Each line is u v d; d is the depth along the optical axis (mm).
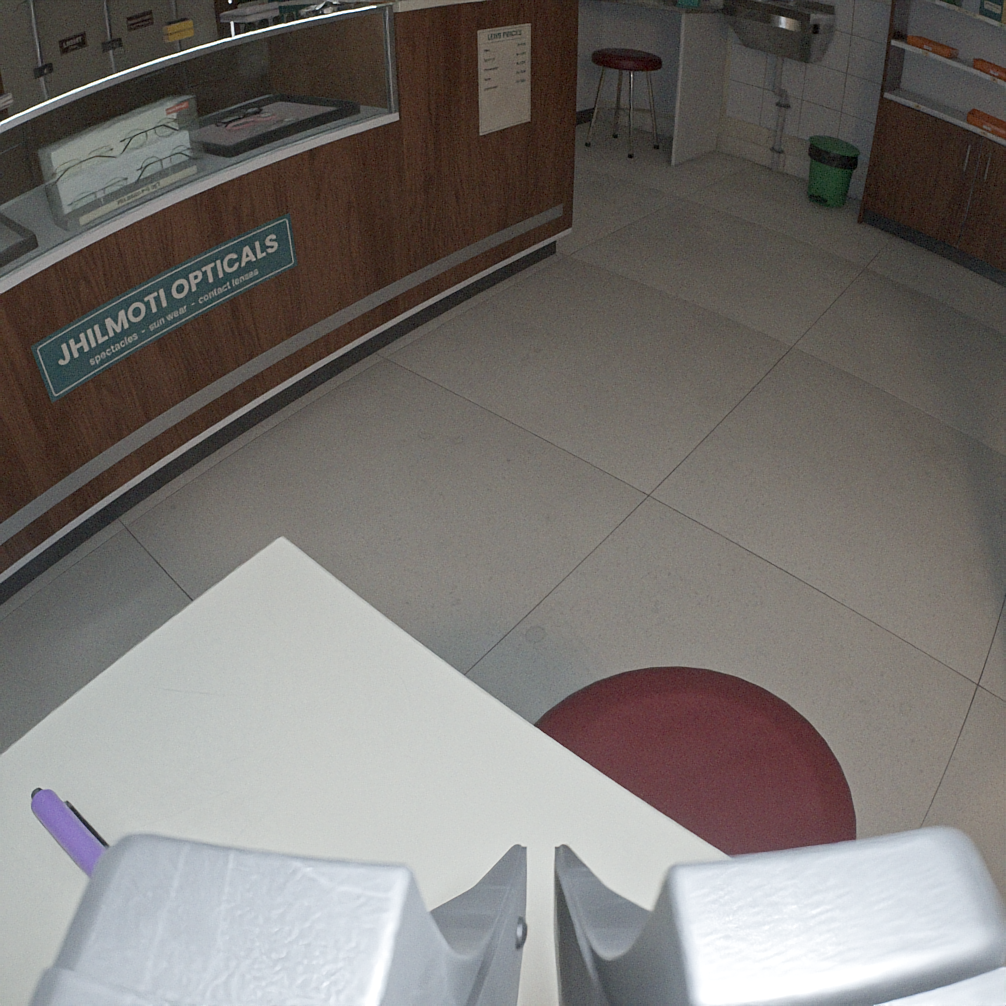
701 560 1423
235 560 1434
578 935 79
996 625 1272
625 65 2832
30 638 1279
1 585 1319
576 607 1349
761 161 3183
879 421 1742
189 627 383
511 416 1743
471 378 1854
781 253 2434
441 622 1329
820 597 1349
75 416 1281
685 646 1282
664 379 1850
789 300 2178
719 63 2939
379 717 347
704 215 2652
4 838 283
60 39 2150
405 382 1847
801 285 2259
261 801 313
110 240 1166
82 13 2152
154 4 2384
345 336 1779
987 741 1089
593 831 304
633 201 2729
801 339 2010
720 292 2195
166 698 350
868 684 1202
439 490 1569
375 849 298
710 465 1619
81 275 1153
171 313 1357
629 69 2844
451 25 1499
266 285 1516
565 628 1316
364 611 392
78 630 1300
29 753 320
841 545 1443
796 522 1491
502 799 316
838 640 1275
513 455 1645
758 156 3177
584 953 72
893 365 1934
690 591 1370
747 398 1798
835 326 2075
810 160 2793
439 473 1607
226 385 1560
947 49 1986
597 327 2027
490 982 69
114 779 315
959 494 1549
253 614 390
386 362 1913
